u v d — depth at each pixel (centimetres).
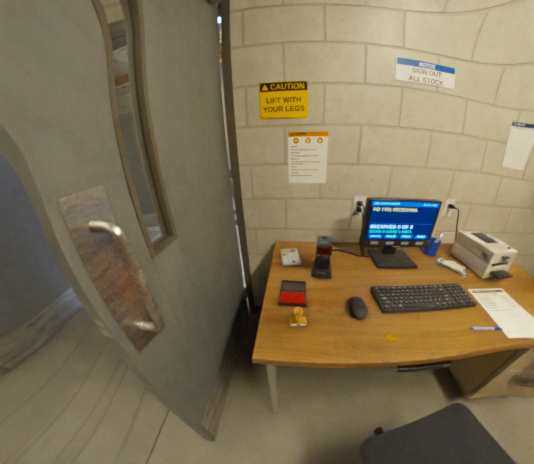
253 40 76.7
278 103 89.1
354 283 81.3
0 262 87.6
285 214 115.8
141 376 41.4
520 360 53.0
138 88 38.7
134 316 39.7
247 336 135.9
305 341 57.1
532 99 70.1
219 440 75.7
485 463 37.4
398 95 81.7
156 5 34.4
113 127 32.5
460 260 90.0
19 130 16.7
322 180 104.3
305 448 72.9
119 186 36.0
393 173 98.9
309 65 80.4
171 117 51.7
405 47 70.8
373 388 97.8
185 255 63.2
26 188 19.5
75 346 112.6
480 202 99.2
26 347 97.2
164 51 42.8
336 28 71.2
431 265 90.0
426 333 55.5
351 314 65.9
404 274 85.0
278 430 81.4
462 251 88.8
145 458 63.2
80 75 22.5
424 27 64.5
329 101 86.9
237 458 68.5
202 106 69.9
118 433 70.1
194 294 69.0
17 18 17.0
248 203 114.5
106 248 33.1
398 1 61.1
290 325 62.0
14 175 92.2
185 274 63.1
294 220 116.7
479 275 77.2
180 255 60.2
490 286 70.8
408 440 43.7
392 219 85.8
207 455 68.4
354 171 100.7
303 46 76.6
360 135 92.6
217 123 85.6
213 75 76.3
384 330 58.7
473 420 44.6
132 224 40.2
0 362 88.5
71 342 114.9
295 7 68.0
